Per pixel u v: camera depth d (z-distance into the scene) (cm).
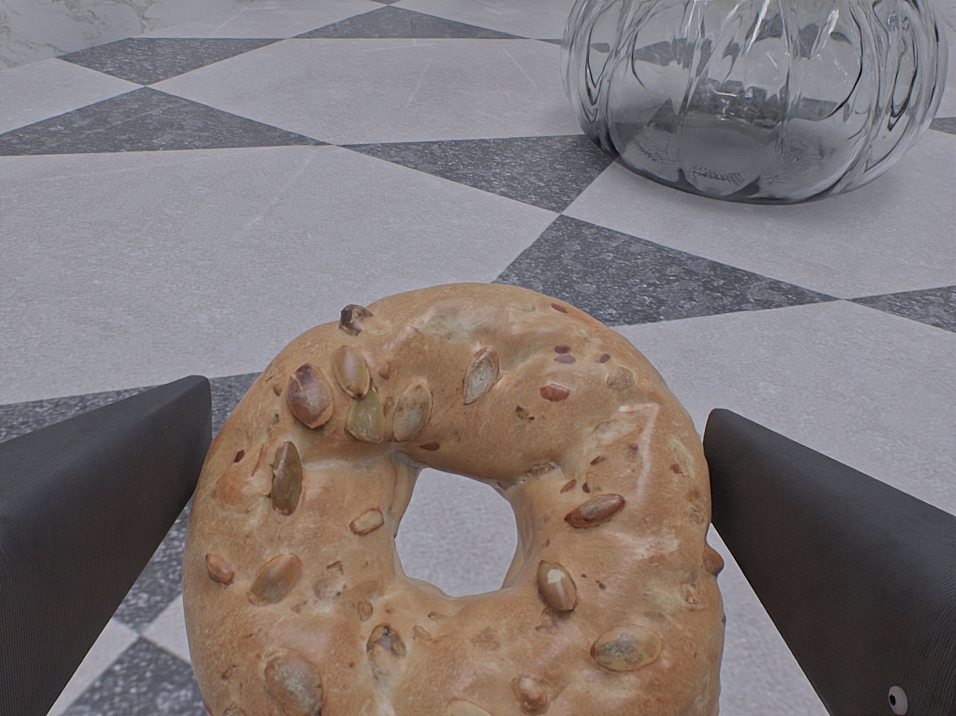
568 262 42.1
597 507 11.4
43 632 7.7
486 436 12.5
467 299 12.8
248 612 10.5
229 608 10.6
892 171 56.3
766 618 25.1
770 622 25.0
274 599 10.6
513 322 12.7
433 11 79.9
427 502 27.7
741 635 24.6
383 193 46.6
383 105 58.0
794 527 10.0
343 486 11.8
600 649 10.6
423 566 25.5
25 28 56.8
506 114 58.8
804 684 23.4
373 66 64.7
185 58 62.0
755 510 11.2
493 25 77.8
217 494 11.3
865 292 42.3
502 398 12.4
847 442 32.3
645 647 10.5
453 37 73.3
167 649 22.5
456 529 26.9
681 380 34.7
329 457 11.7
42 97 53.2
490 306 12.8
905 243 47.4
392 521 12.5
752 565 11.2
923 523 8.6
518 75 66.2
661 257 43.4
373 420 11.6
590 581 11.1
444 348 12.4
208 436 12.9
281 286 37.8
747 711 22.6
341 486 11.7
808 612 9.5
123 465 9.5
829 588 9.1
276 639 10.3
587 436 12.2
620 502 11.5
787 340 37.9
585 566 11.2
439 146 52.9
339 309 36.7
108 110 52.6
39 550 7.6
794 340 38.0
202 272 38.1
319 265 39.6
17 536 7.3
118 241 39.7
